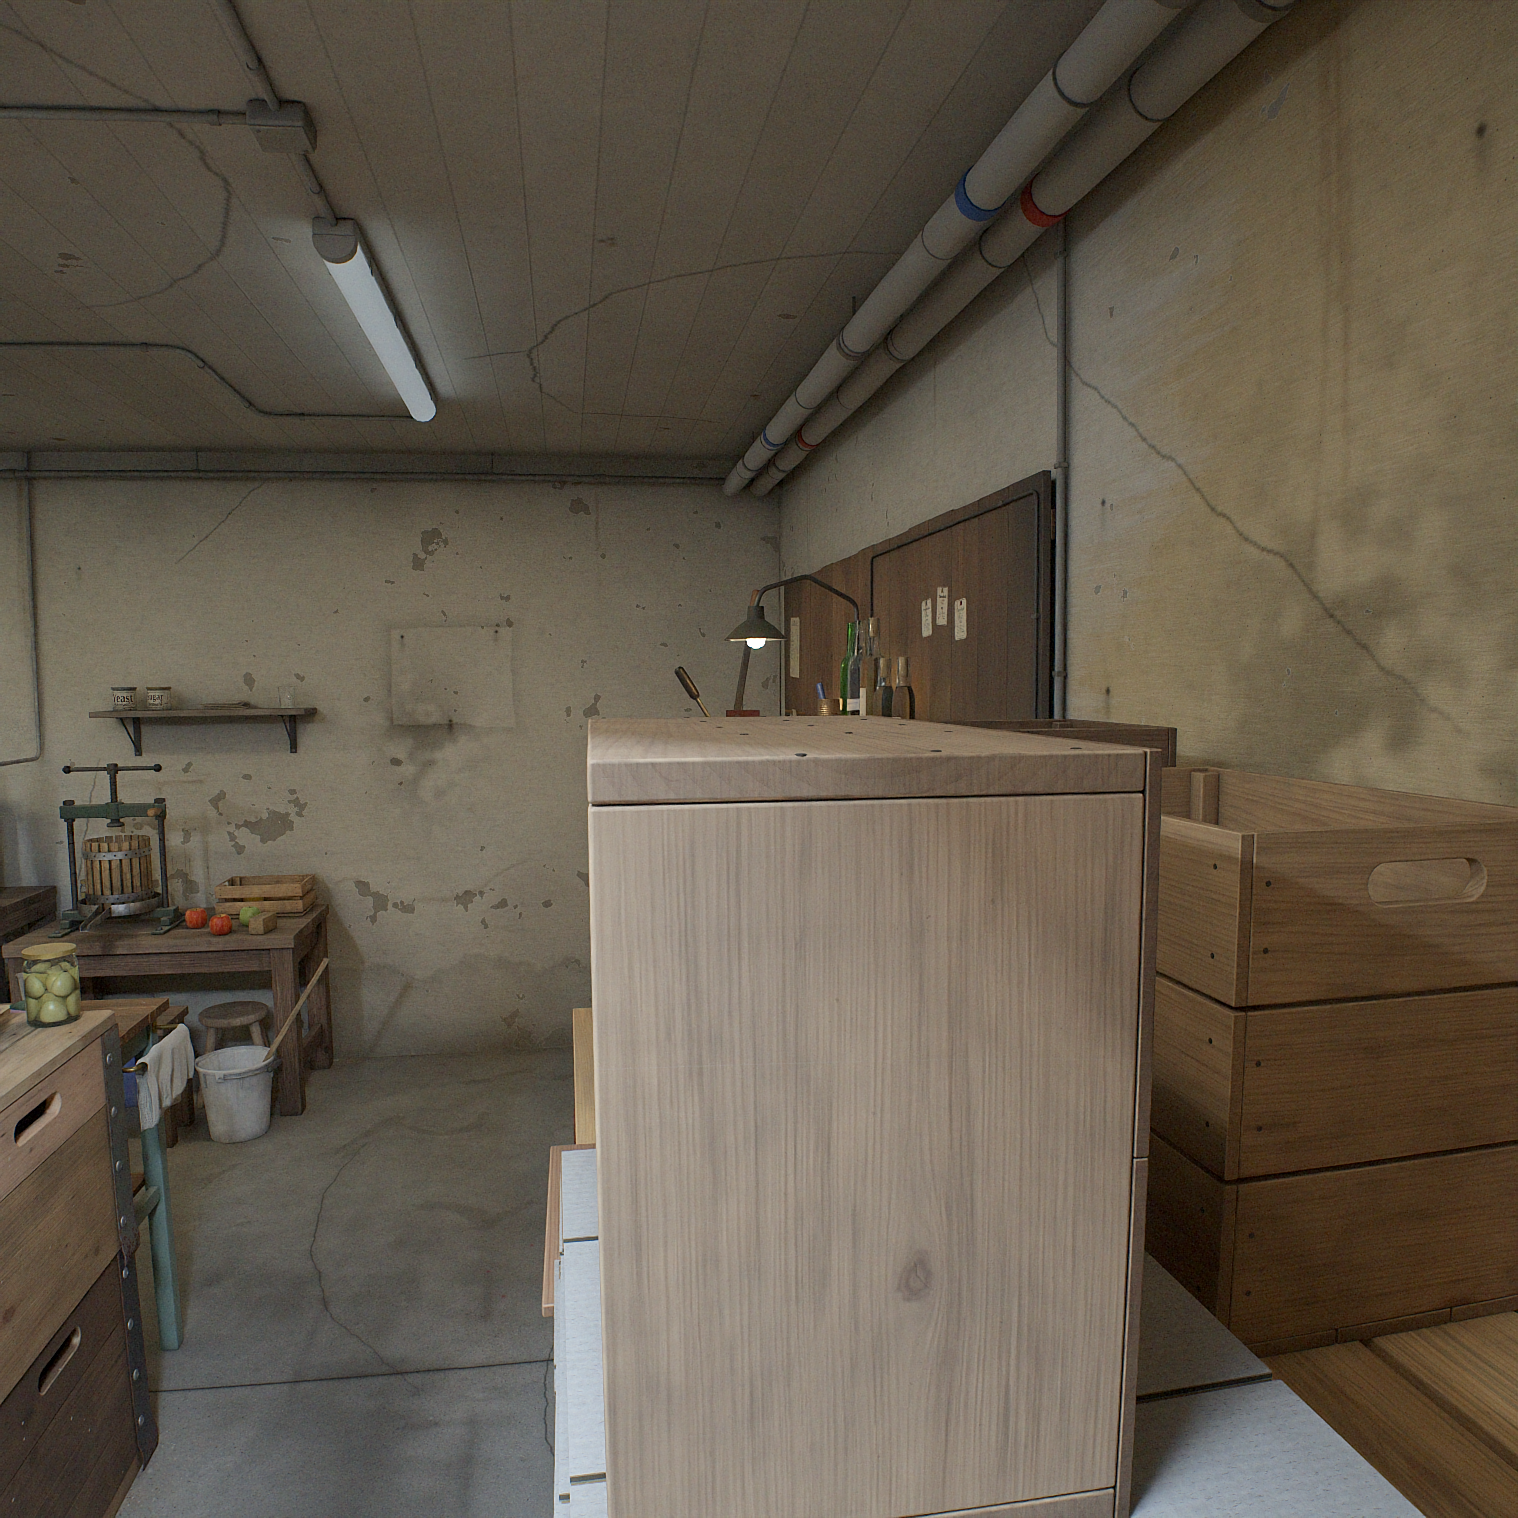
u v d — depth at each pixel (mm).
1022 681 1881
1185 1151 723
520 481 3981
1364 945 674
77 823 3812
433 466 3924
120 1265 1821
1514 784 927
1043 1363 381
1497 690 942
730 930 350
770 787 348
